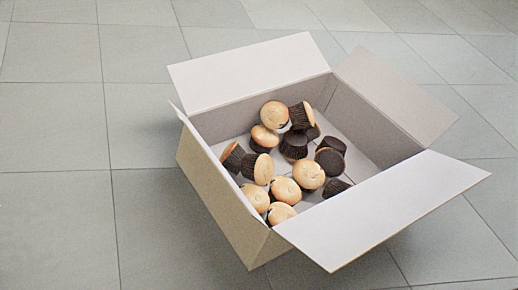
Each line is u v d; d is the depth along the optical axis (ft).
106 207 3.226
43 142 3.643
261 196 3.221
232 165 3.497
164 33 5.184
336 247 2.479
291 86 3.916
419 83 4.987
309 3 6.264
